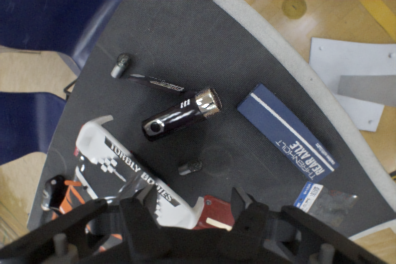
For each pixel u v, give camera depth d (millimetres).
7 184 2334
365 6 639
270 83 231
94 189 250
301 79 220
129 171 206
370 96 535
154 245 51
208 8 219
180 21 235
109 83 300
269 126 219
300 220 81
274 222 94
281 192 277
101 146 206
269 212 104
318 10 699
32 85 1404
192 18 229
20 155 796
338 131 226
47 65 1272
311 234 70
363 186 233
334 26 702
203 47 239
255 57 225
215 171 298
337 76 763
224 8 217
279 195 280
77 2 476
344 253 53
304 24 742
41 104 779
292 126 211
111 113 319
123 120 317
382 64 680
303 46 779
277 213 102
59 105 748
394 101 432
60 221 70
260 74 231
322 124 226
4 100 628
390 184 223
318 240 66
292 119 208
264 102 212
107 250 57
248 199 116
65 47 588
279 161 262
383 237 954
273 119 215
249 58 228
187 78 260
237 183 294
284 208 97
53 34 513
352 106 783
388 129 766
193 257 58
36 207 575
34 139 842
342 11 670
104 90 308
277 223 94
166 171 326
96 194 253
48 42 522
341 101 794
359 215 249
